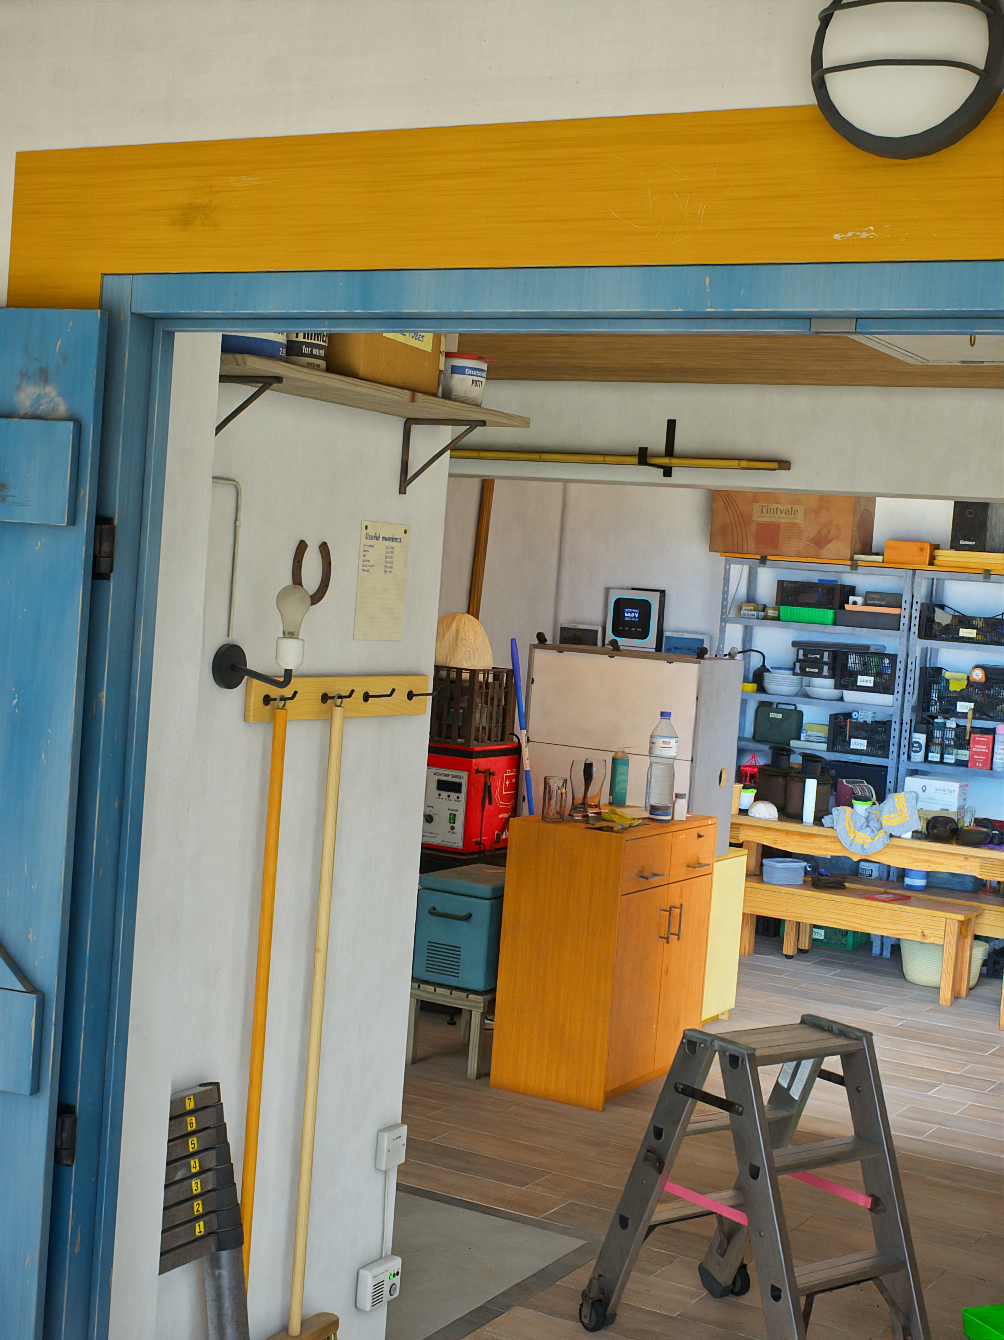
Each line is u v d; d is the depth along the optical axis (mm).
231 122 2334
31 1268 2432
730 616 10474
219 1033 3425
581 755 7621
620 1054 6515
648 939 6630
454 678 7512
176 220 2374
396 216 2214
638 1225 4469
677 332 2108
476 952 6720
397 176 2213
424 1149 5866
